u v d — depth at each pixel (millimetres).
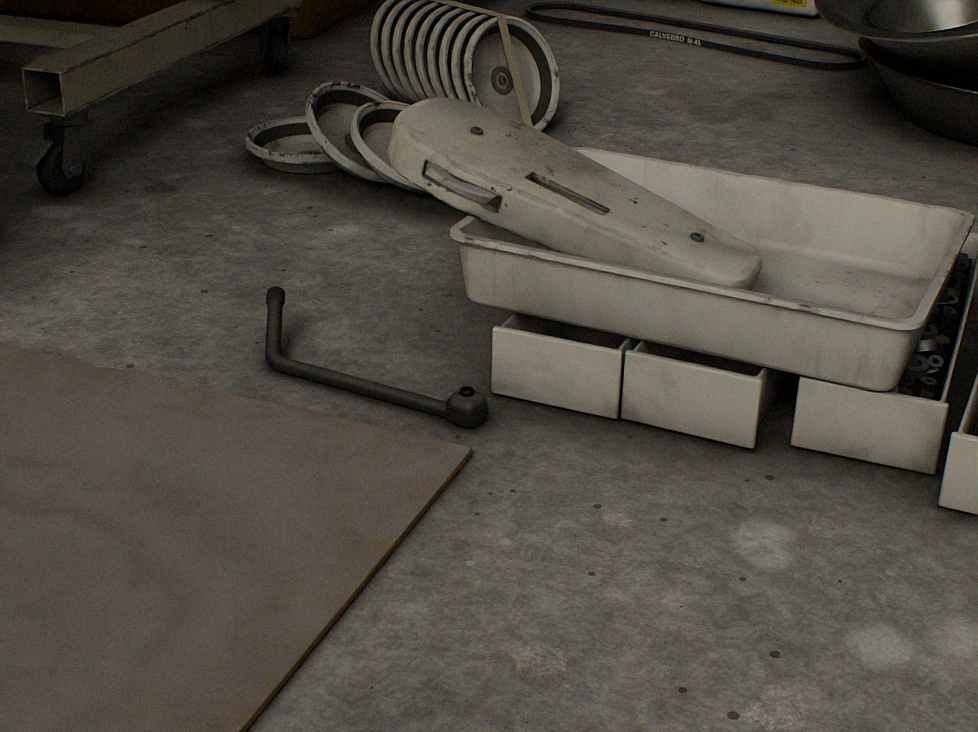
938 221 1082
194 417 986
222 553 839
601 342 1110
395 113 1460
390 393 1016
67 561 829
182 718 709
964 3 1700
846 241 1118
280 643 764
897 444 937
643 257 1006
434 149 1035
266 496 896
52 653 753
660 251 1002
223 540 851
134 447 948
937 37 1449
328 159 1442
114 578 815
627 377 982
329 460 937
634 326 982
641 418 991
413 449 952
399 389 1017
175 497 893
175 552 839
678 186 1166
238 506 885
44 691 726
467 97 1552
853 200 1106
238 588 808
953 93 1534
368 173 1402
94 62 1373
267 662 750
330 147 1393
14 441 952
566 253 1026
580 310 996
